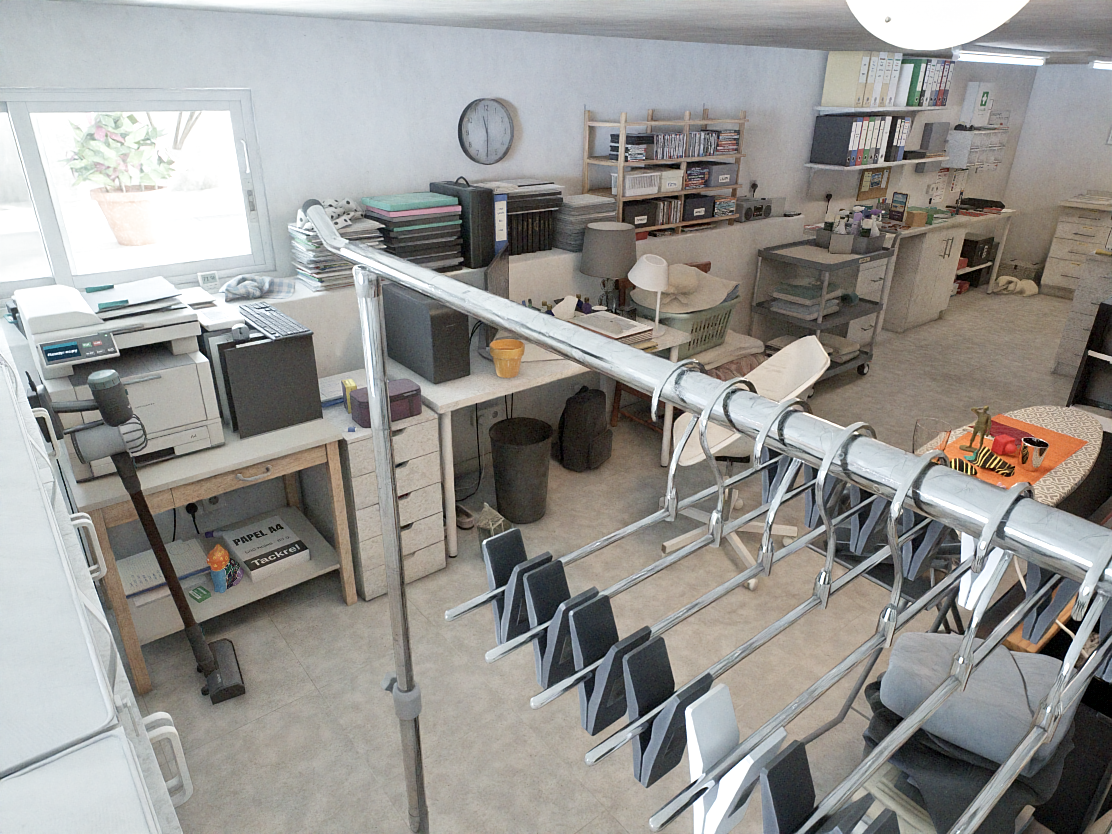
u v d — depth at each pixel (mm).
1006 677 1319
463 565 3008
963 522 315
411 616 2718
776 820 271
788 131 5009
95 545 1354
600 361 479
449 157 3463
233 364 2314
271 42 2824
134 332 2117
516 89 3569
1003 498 300
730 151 4252
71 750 502
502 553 407
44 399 1843
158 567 2618
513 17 2734
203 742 2191
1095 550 279
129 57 2558
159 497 2188
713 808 300
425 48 3215
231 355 2301
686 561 3056
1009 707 1233
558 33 3610
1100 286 4765
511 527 3028
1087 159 6992
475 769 2119
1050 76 7055
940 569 1691
